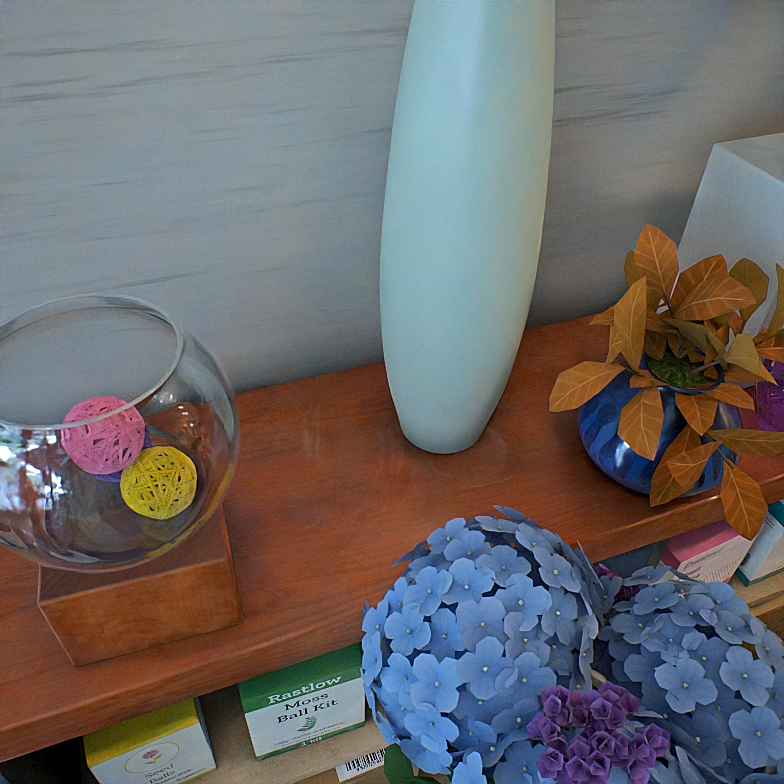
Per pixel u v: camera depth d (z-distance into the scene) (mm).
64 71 489
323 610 537
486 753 364
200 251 614
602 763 315
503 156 448
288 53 534
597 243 779
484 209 468
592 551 609
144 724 658
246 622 528
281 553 574
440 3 409
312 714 721
